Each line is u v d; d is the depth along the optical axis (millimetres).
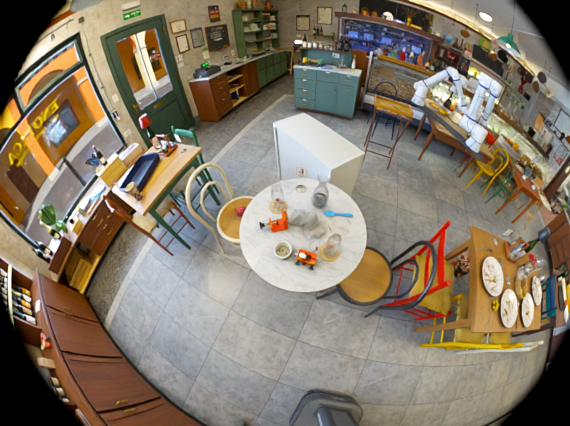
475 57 2003
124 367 682
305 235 888
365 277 1023
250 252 840
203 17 1918
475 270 687
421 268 1018
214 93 2646
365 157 2375
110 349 740
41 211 700
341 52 2234
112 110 1450
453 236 1601
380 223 1764
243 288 1431
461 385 602
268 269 792
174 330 1157
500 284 562
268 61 3767
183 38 1887
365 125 2912
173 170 1215
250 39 3330
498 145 1684
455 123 1774
